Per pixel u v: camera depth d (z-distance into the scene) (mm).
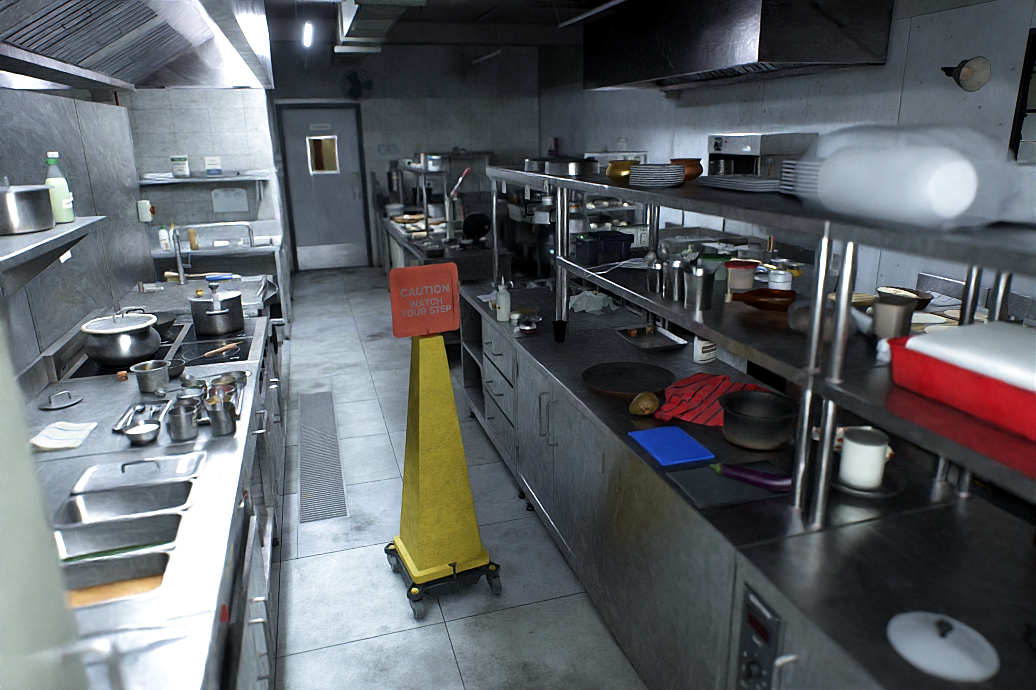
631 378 2595
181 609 1380
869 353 1696
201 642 1289
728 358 4544
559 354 2906
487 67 9302
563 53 8612
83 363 2922
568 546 2697
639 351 2923
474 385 4432
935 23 3624
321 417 4500
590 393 2468
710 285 2105
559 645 2458
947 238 1198
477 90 9345
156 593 1426
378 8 4315
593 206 6457
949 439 1227
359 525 3241
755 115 5126
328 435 4240
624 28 5152
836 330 1485
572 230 3328
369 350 5871
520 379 3119
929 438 1264
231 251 5871
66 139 3272
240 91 6176
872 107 4077
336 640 2506
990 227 1314
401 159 9303
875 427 2027
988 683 1156
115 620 1353
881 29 3881
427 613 2637
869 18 3841
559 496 2747
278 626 2584
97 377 2747
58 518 1724
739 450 2009
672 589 1870
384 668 2370
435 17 7189
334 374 5300
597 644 2459
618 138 7369
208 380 2685
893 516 1663
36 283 2740
